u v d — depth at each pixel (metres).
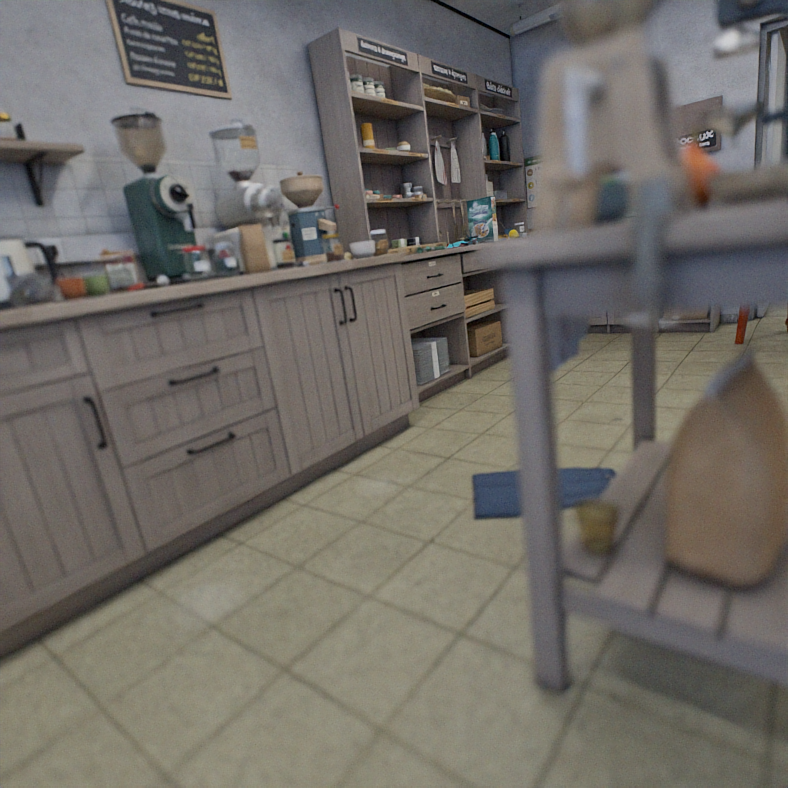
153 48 2.107
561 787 0.866
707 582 0.920
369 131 2.943
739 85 3.621
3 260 1.572
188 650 1.315
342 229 2.942
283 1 2.606
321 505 1.997
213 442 1.769
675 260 0.705
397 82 3.210
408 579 1.472
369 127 2.939
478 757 0.937
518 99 4.115
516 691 1.061
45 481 1.386
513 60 4.493
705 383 2.754
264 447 1.946
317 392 2.140
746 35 1.056
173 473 1.669
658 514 1.150
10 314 1.273
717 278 0.681
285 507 2.024
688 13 3.677
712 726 0.932
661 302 0.731
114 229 2.046
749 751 0.880
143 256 2.015
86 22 1.925
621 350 3.704
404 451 2.416
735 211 0.606
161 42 2.131
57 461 1.406
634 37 0.645
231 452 1.834
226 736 1.053
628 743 0.923
